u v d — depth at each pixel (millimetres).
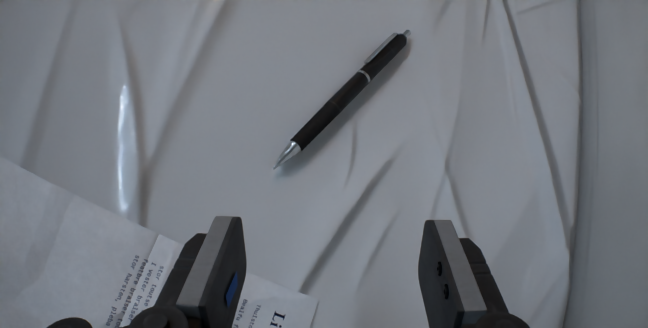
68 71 180
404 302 234
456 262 94
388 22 276
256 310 196
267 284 201
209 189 200
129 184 182
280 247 209
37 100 171
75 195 171
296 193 220
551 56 352
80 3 189
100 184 178
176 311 78
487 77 311
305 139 218
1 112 163
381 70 264
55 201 166
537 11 366
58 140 173
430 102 276
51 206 165
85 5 190
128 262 175
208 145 204
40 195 164
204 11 218
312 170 227
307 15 248
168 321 74
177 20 210
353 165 239
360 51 260
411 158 259
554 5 379
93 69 186
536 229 290
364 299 224
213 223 109
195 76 208
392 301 231
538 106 326
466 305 81
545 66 345
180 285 92
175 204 191
